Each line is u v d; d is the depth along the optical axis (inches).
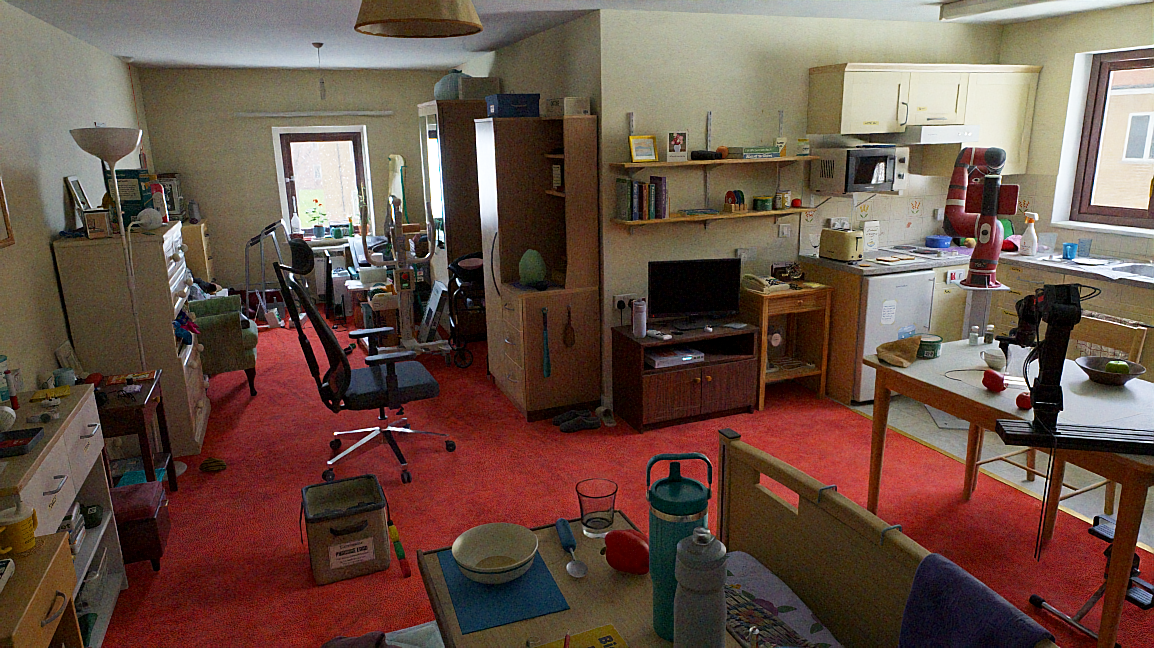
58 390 103.26
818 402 185.74
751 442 163.09
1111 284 160.33
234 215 290.30
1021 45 197.82
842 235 180.31
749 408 179.67
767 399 188.58
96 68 203.12
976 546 121.17
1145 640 98.48
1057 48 188.93
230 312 207.77
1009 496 137.07
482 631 46.06
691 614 39.71
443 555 54.29
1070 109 188.58
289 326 271.26
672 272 172.51
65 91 169.61
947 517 130.27
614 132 167.42
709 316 183.83
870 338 177.25
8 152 129.03
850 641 63.98
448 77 239.94
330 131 305.45
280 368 223.00
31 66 147.33
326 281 279.27
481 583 50.81
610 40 162.21
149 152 270.92
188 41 197.50
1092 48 180.93
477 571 48.69
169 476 145.50
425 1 71.66
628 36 163.51
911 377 115.44
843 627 64.65
